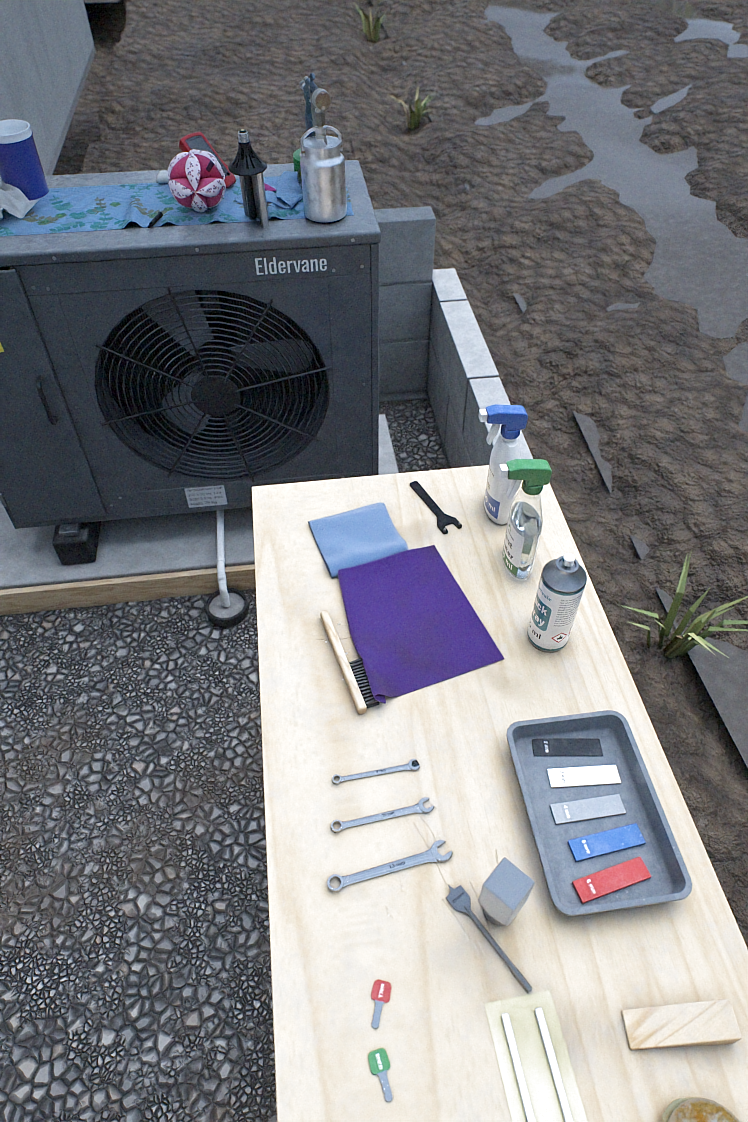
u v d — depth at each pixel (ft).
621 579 9.183
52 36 15.851
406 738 3.715
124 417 6.825
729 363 12.357
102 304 5.693
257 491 4.878
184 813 6.147
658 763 3.632
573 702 3.852
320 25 24.344
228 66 21.466
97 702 6.811
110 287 5.603
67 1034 5.110
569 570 3.659
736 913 6.365
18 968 5.390
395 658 4.019
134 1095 4.884
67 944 5.477
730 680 8.412
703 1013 2.873
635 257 14.300
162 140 17.466
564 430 11.349
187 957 5.432
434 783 3.560
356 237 5.562
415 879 3.269
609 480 10.502
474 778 3.578
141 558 7.488
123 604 7.543
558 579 3.678
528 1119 2.704
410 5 25.100
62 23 16.801
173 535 7.697
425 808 3.463
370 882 3.261
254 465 7.037
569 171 16.953
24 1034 5.106
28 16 14.293
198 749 6.507
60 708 6.771
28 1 14.395
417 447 9.158
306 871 3.290
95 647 7.196
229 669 7.038
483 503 4.811
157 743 6.551
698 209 15.660
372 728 3.751
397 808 3.479
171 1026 5.146
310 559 4.491
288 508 4.776
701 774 7.415
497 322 13.493
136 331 7.197
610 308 13.458
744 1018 2.929
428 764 3.624
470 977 3.019
